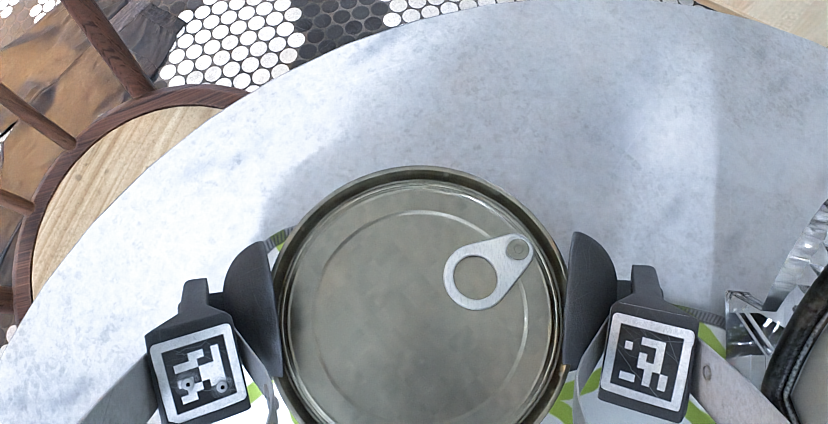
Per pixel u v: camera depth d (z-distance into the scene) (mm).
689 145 190
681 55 203
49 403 164
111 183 514
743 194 182
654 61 203
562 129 193
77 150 527
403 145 193
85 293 178
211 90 541
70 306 176
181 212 187
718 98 196
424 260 138
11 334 910
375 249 140
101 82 1084
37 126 470
